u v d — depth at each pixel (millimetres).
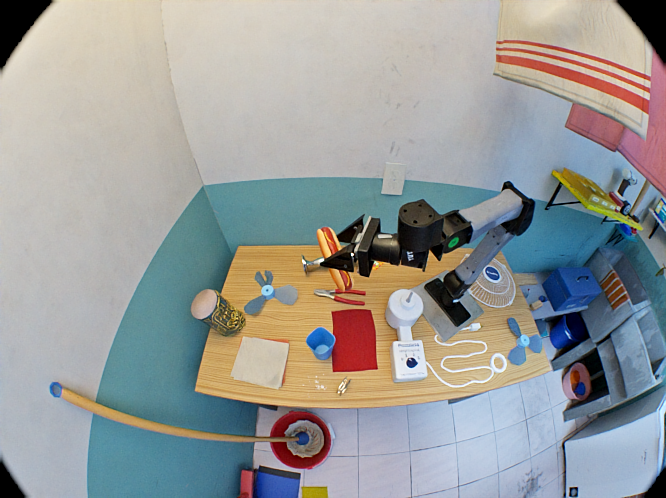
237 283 787
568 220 729
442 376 569
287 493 827
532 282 970
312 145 602
